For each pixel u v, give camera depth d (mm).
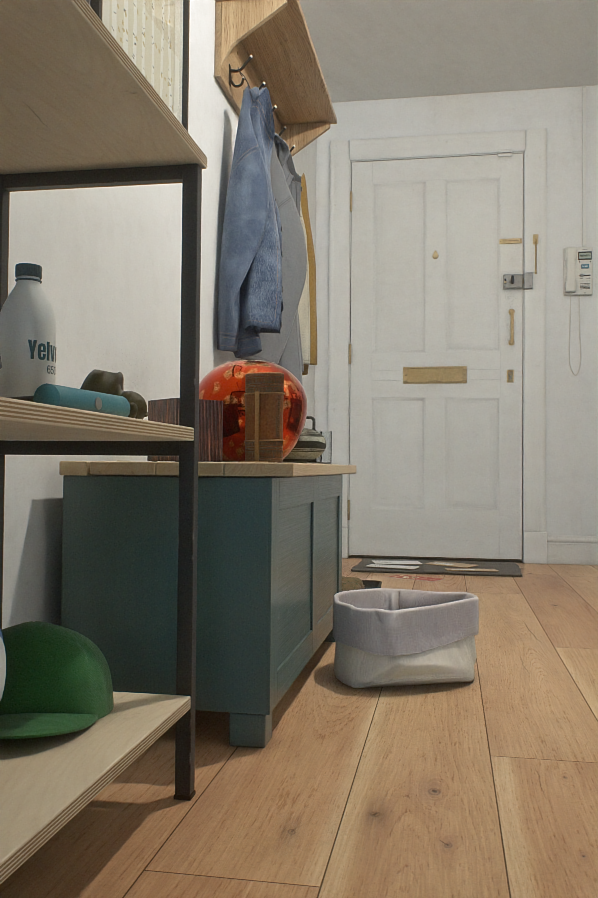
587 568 3914
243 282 2521
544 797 1172
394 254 4285
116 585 1410
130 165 1184
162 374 2040
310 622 1785
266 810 1119
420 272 4265
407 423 4251
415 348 4260
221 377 1653
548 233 4152
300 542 1662
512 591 3152
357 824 1078
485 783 1223
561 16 3506
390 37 3690
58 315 1496
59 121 1035
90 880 926
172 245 2109
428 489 4220
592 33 3640
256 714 1368
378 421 4279
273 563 1382
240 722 1371
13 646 1001
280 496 1437
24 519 1380
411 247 4271
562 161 4149
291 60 2831
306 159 4061
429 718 1538
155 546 1400
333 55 3855
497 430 4178
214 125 2478
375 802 1149
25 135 1080
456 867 964
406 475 4245
